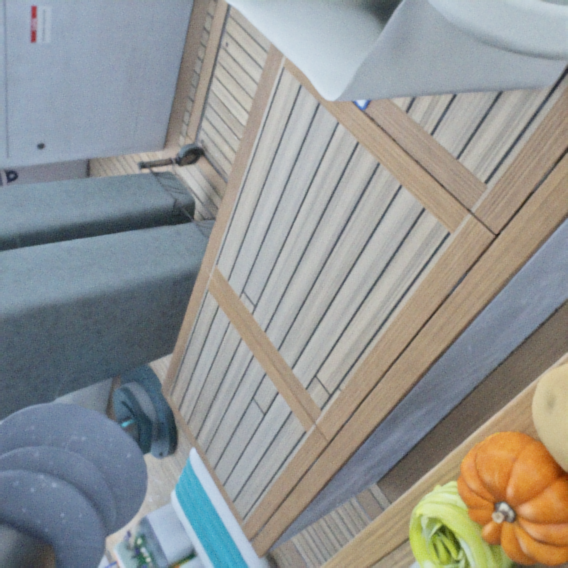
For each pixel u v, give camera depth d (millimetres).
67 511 72
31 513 71
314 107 894
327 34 514
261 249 1103
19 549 66
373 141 817
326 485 1157
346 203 891
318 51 478
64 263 1485
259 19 477
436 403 1184
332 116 868
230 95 1800
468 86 510
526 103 636
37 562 66
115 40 1774
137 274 1546
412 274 823
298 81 906
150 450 2916
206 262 1282
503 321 911
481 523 367
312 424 1116
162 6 1779
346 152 864
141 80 1936
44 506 71
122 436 84
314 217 958
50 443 81
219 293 1272
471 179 711
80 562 74
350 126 844
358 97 431
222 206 1171
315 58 464
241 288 1196
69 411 83
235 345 1276
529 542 341
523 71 549
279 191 1014
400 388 902
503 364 1268
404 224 812
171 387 1617
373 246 869
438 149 737
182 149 1963
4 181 2419
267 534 1382
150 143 2165
